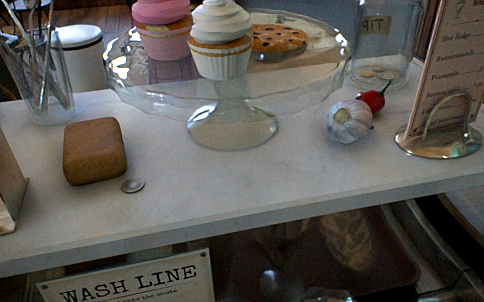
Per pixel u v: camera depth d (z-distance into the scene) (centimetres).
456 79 43.6
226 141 49.1
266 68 255.6
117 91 60.5
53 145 49.1
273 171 44.1
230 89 60.5
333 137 49.3
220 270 46.6
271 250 46.7
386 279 56.6
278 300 53.3
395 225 49.5
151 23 39.6
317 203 40.8
